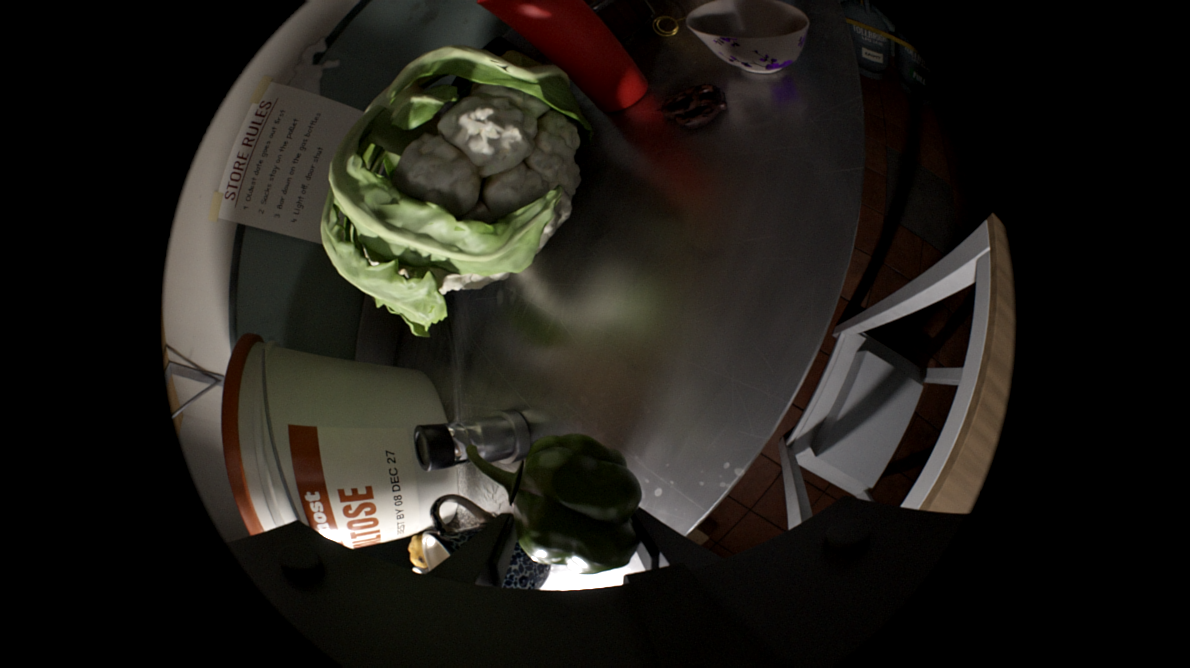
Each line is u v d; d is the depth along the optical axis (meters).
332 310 0.325
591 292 0.186
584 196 0.204
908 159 0.419
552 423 0.190
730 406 0.125
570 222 0.208
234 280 0.152
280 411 0.120
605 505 0.055
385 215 0.086
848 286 0.658
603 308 0.179
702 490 0.124
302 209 0.223
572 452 0.065
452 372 0.281
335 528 0.123
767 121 0.123
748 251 0.130
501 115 0.096
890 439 0.353
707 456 0.127
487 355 0.244
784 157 0.118
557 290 0.204
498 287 0.249
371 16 0.114
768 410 0.113
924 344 0.429
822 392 0.579
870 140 0.542
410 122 0.079
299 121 0.148
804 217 0.112
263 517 0.058
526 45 0.303
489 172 0.108
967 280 0.074
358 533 0.145
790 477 0.428
